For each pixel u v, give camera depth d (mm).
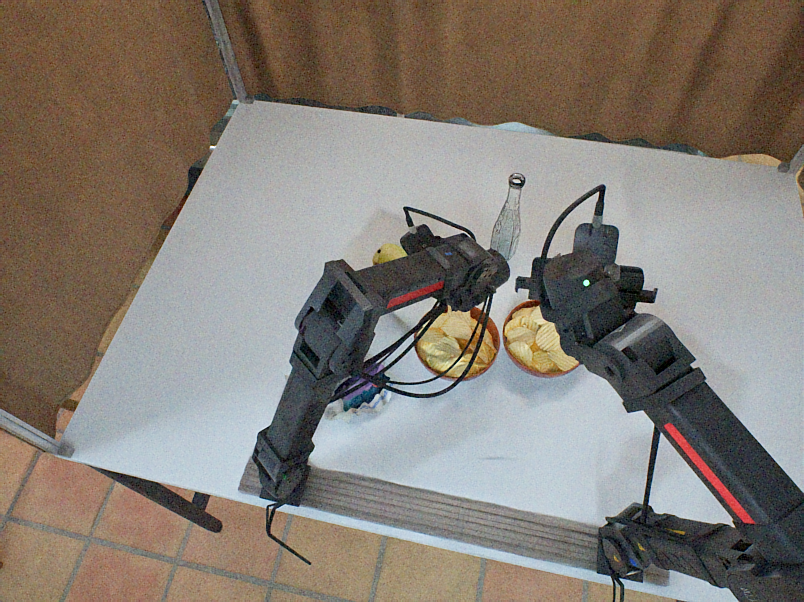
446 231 1252
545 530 905
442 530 914
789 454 972
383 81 1404
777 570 491
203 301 1179
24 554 1736
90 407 1063
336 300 716
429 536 925
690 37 1134
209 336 1135
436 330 1051
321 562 1701
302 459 857
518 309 1086
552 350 1027
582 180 1317
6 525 1784
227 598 1657
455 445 1003
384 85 1413
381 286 692
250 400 1060
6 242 871
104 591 1676
